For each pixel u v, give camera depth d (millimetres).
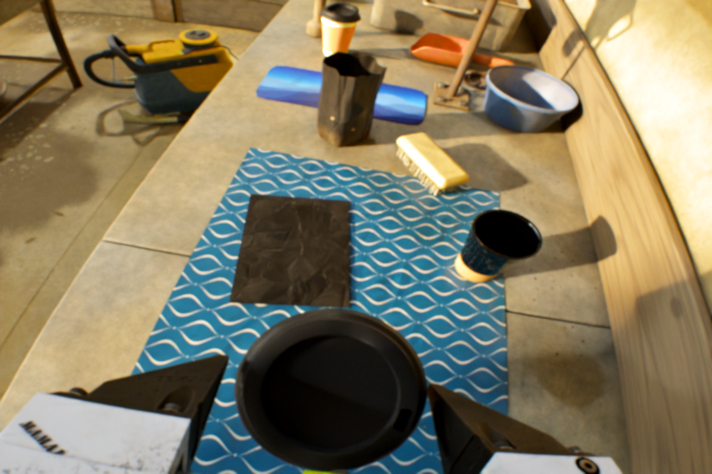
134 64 1534
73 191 1506
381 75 572
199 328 456
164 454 94
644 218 516
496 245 542
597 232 616
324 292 503
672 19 550
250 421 159
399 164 673
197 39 1598
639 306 486
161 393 122
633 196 548
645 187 526
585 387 474
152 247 514
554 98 802
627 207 556
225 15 2362
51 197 1475
